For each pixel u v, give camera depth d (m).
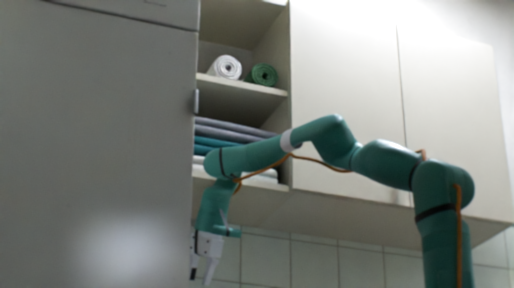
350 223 2.744
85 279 1.888
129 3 2.234
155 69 2.179
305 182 2.549
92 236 1.936
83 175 1.991
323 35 2.808
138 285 1.925
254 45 3.031
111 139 2.055
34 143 1.982
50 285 1.855
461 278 1.710
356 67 2.799
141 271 1.941
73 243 1.914
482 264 3.016
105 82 2.114
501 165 2.837
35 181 1.944
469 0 3.565
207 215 2.343
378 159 1.990
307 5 2.838
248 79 2.710
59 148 1.999
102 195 1.987
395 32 2.922
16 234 1.877
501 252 3.067
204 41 3.020
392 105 2.784
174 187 2.059
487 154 2.836
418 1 3.460
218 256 2.351
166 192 2.046
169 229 2.009
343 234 2.820
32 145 1.979
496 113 2.926
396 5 3.408
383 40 2.888
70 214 1.940
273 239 2.777
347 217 2.703
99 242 1.936
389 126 2.744
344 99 2.727
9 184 1.920
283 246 2.779
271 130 2.758
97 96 2.090
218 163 2.336
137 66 2.165
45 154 1.981
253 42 3.016
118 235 1.959
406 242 2.883
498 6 3.612
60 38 2.122
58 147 1.999
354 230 2.792
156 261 1.964
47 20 2.131
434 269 1.732
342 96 2.730
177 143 2.112
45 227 1.907
